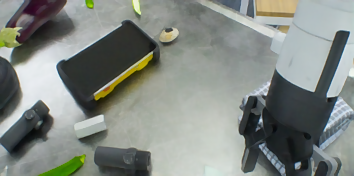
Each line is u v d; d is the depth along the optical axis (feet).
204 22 2.680
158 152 1.940
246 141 1.399
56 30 2.670
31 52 2.516
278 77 1.104
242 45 2.494
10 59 2.475
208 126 2.044
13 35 2.431
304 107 1.048
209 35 2.579
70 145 1.992
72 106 2.178
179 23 2.683
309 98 1.031
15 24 2.450
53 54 2.495
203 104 2.153
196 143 1.970
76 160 1.881
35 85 2.305
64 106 2.180
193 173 1.850
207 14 2.743
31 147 1.993
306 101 1.038
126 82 2.296
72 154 1.953
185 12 2.770
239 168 1.861
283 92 1.082
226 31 2.601
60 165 1.880
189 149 1.946
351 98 2.146
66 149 1.976
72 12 2.812
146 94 2.222
